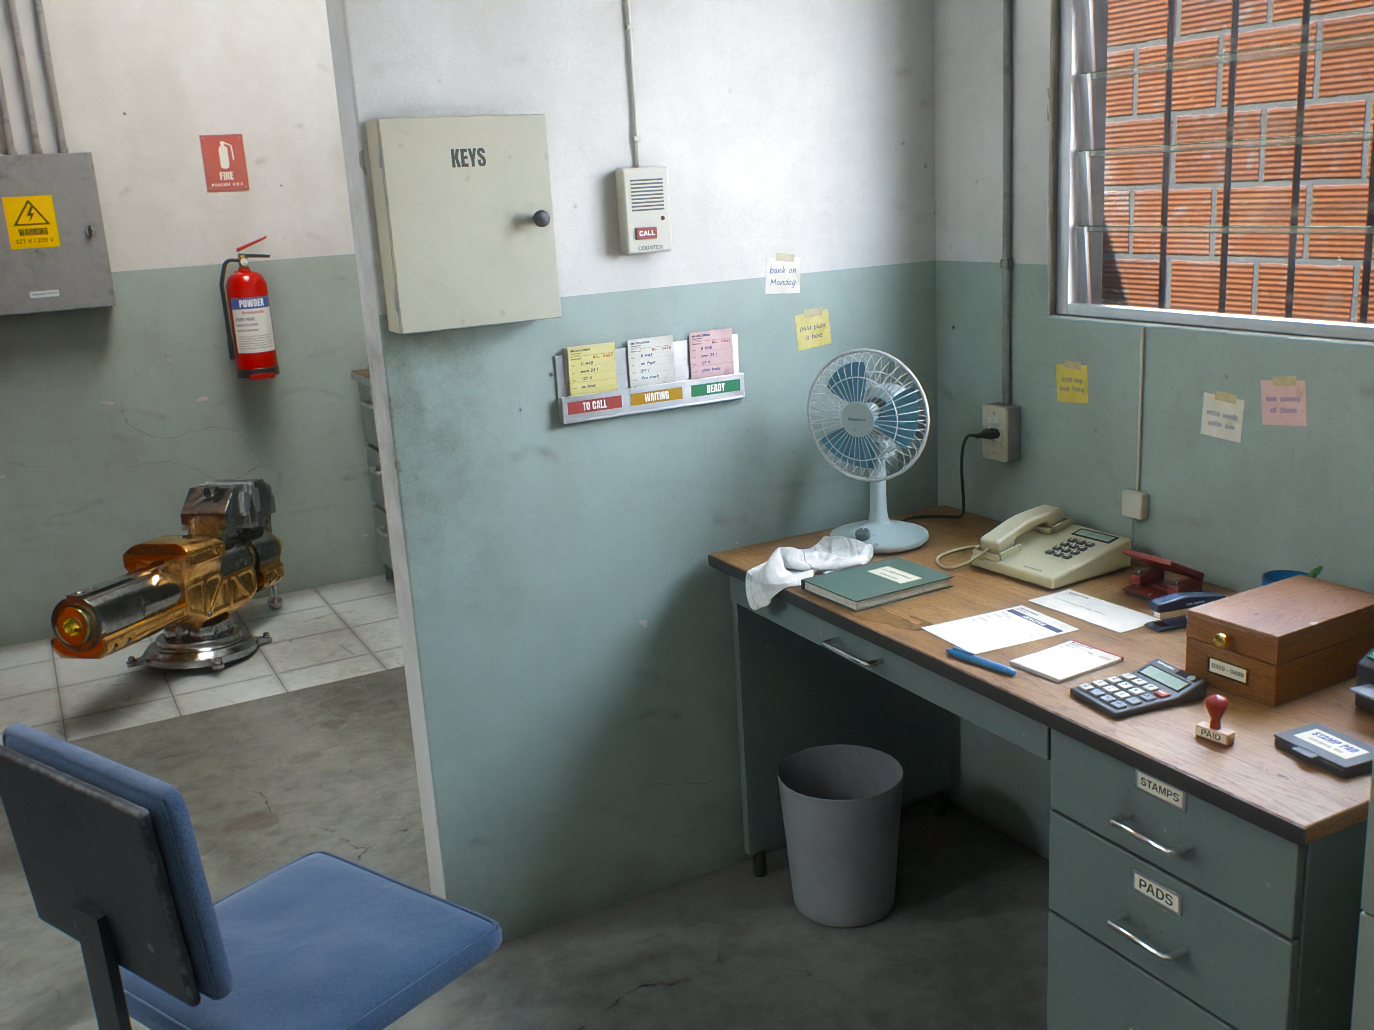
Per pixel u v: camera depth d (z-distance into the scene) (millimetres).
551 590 2550
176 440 4812
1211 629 1841
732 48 2511
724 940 2612
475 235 2250
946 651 2036
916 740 2984
